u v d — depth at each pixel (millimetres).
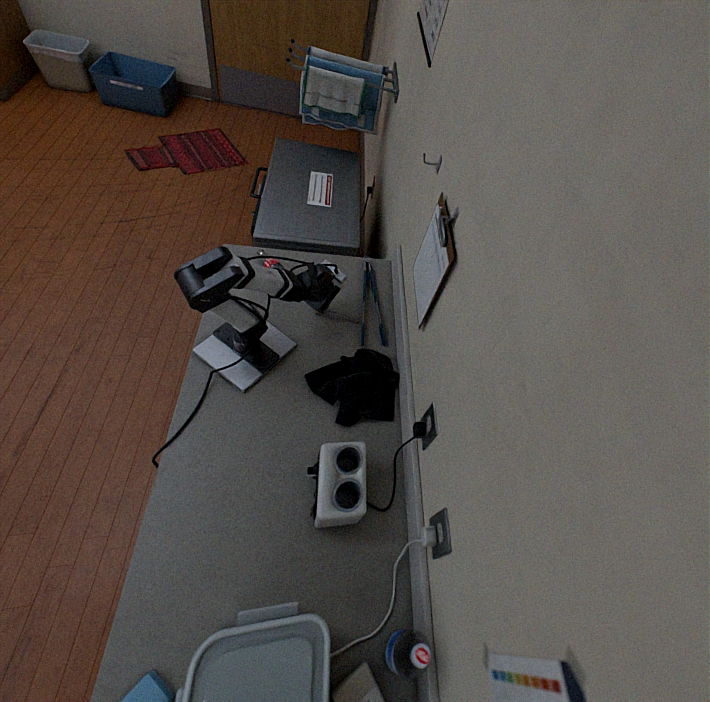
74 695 1246
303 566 930
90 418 1699
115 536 1498
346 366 1239
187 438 1014
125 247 2237
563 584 476
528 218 635
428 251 1113
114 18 2775
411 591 966
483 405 727
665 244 383
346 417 1146
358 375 1190
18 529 1429
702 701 311
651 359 386
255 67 3150
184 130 2969
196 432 1029
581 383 478
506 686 569
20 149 2415
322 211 1754
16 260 2005
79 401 1724
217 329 1188
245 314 1038
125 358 1886
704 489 324
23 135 2485
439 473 912
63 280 2018
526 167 657
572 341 502
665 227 384
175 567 860
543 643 501
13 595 1331
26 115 2589
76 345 1854
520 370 615
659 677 347
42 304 1917
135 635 782
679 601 336
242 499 972
